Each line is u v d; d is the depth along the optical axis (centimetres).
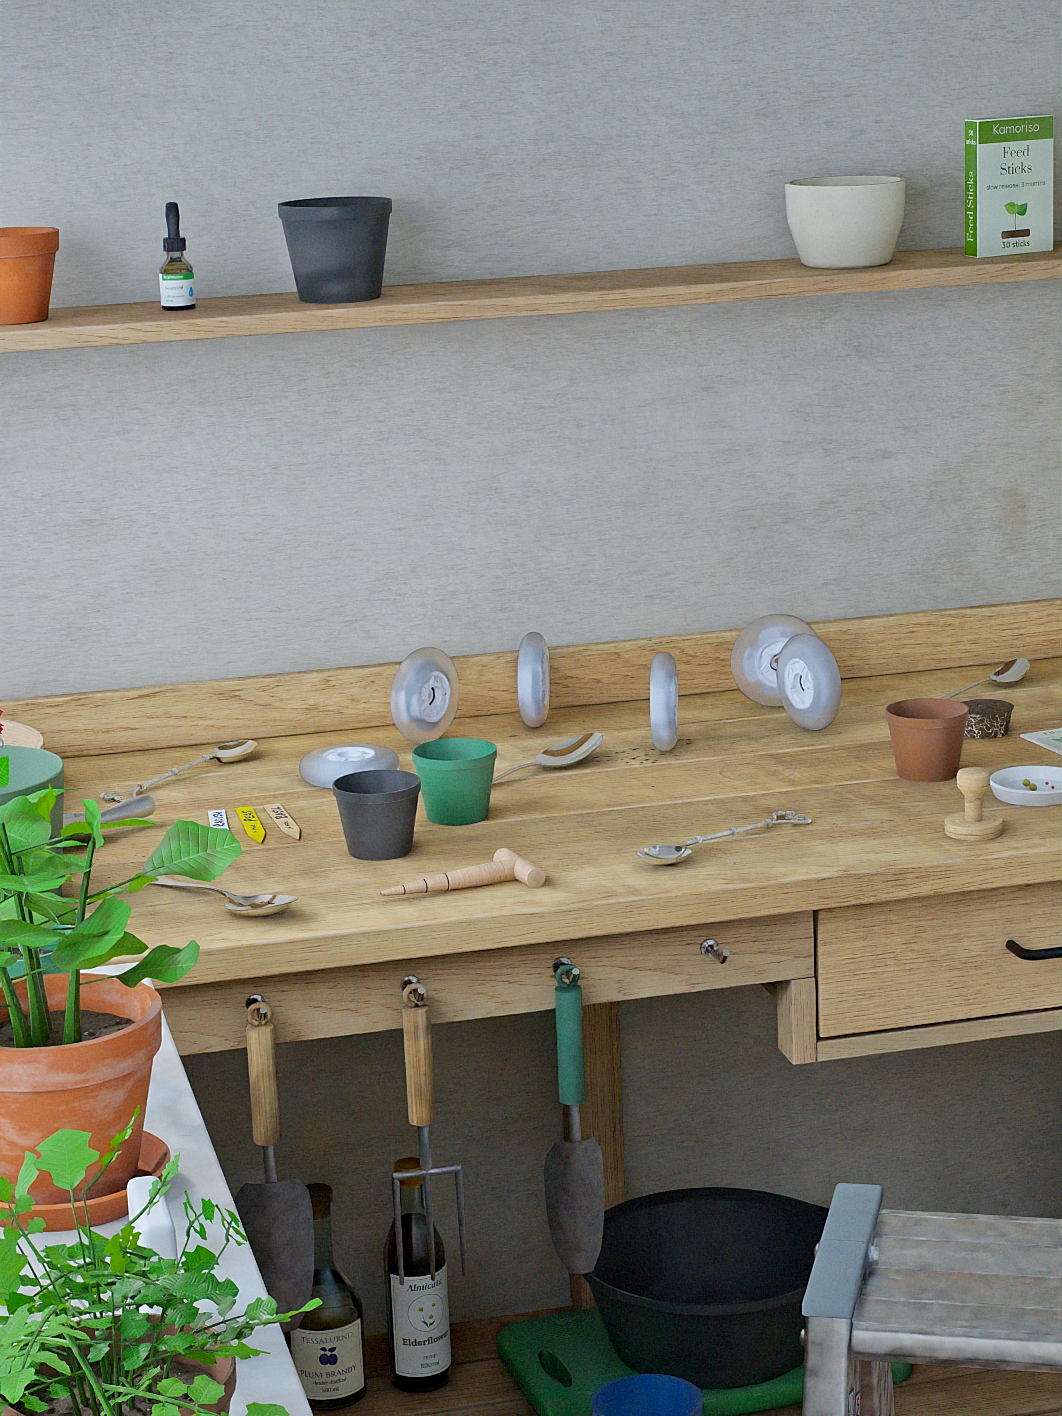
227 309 287.6
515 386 308.5
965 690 312.8
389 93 298.1
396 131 299.2
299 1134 322.4
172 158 294.3
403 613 311.3
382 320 285.7
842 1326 197.2
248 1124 320.6
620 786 286.5
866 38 309.0
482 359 307.0
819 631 321.1
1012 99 314.5
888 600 324.6
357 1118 323.6
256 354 301.0
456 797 274.8
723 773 289.5
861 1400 216.3
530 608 314.7
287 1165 322.9
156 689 304.5
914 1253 208.5
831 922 263.6
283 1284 255.4
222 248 297.7
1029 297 320.3
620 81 303.7
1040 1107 344.5
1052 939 269.5
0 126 289.5
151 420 300.0
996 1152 344.4
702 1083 332.9
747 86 307.1
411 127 299.5
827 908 263.2
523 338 307.5
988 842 264.8
